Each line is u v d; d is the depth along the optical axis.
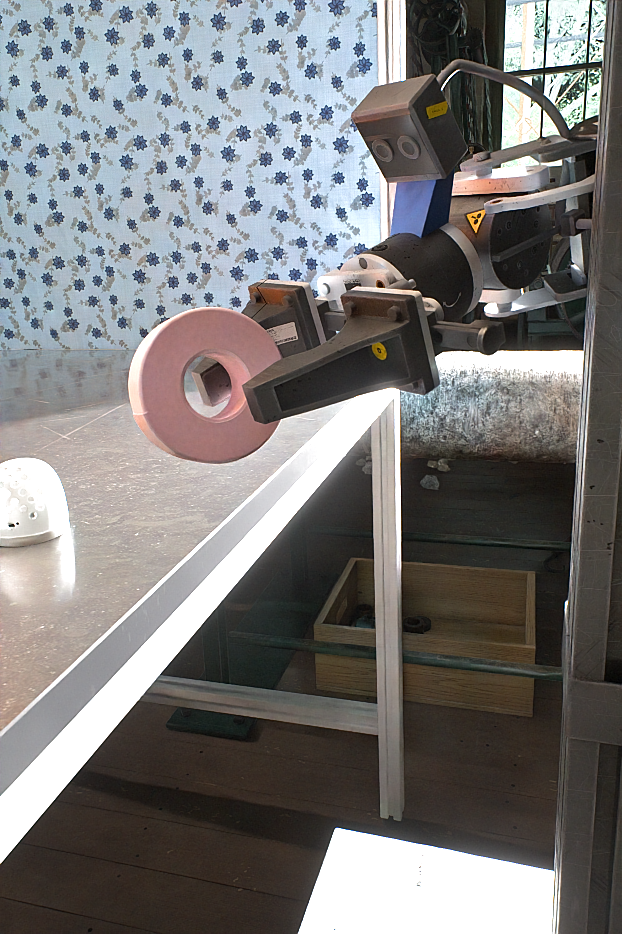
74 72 1.088
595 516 0.255
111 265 1.159
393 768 1.227
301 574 2.107
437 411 1.298
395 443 1.064
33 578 0.383
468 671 1.542
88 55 1.073
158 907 1.141
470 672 1.541
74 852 1.252
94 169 1.121
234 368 0.343
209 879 1.186
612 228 0.228
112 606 0.349
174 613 0.412
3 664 0.306
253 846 1.245
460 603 1.882
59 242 1.173
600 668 0.271
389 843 0.633
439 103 0.352
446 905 0.573
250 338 0.333
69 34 1.074
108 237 1.146
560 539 2.386
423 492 2.870
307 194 1.048
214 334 0.326
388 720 1.212
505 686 1.529
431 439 1.326
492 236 0.401
